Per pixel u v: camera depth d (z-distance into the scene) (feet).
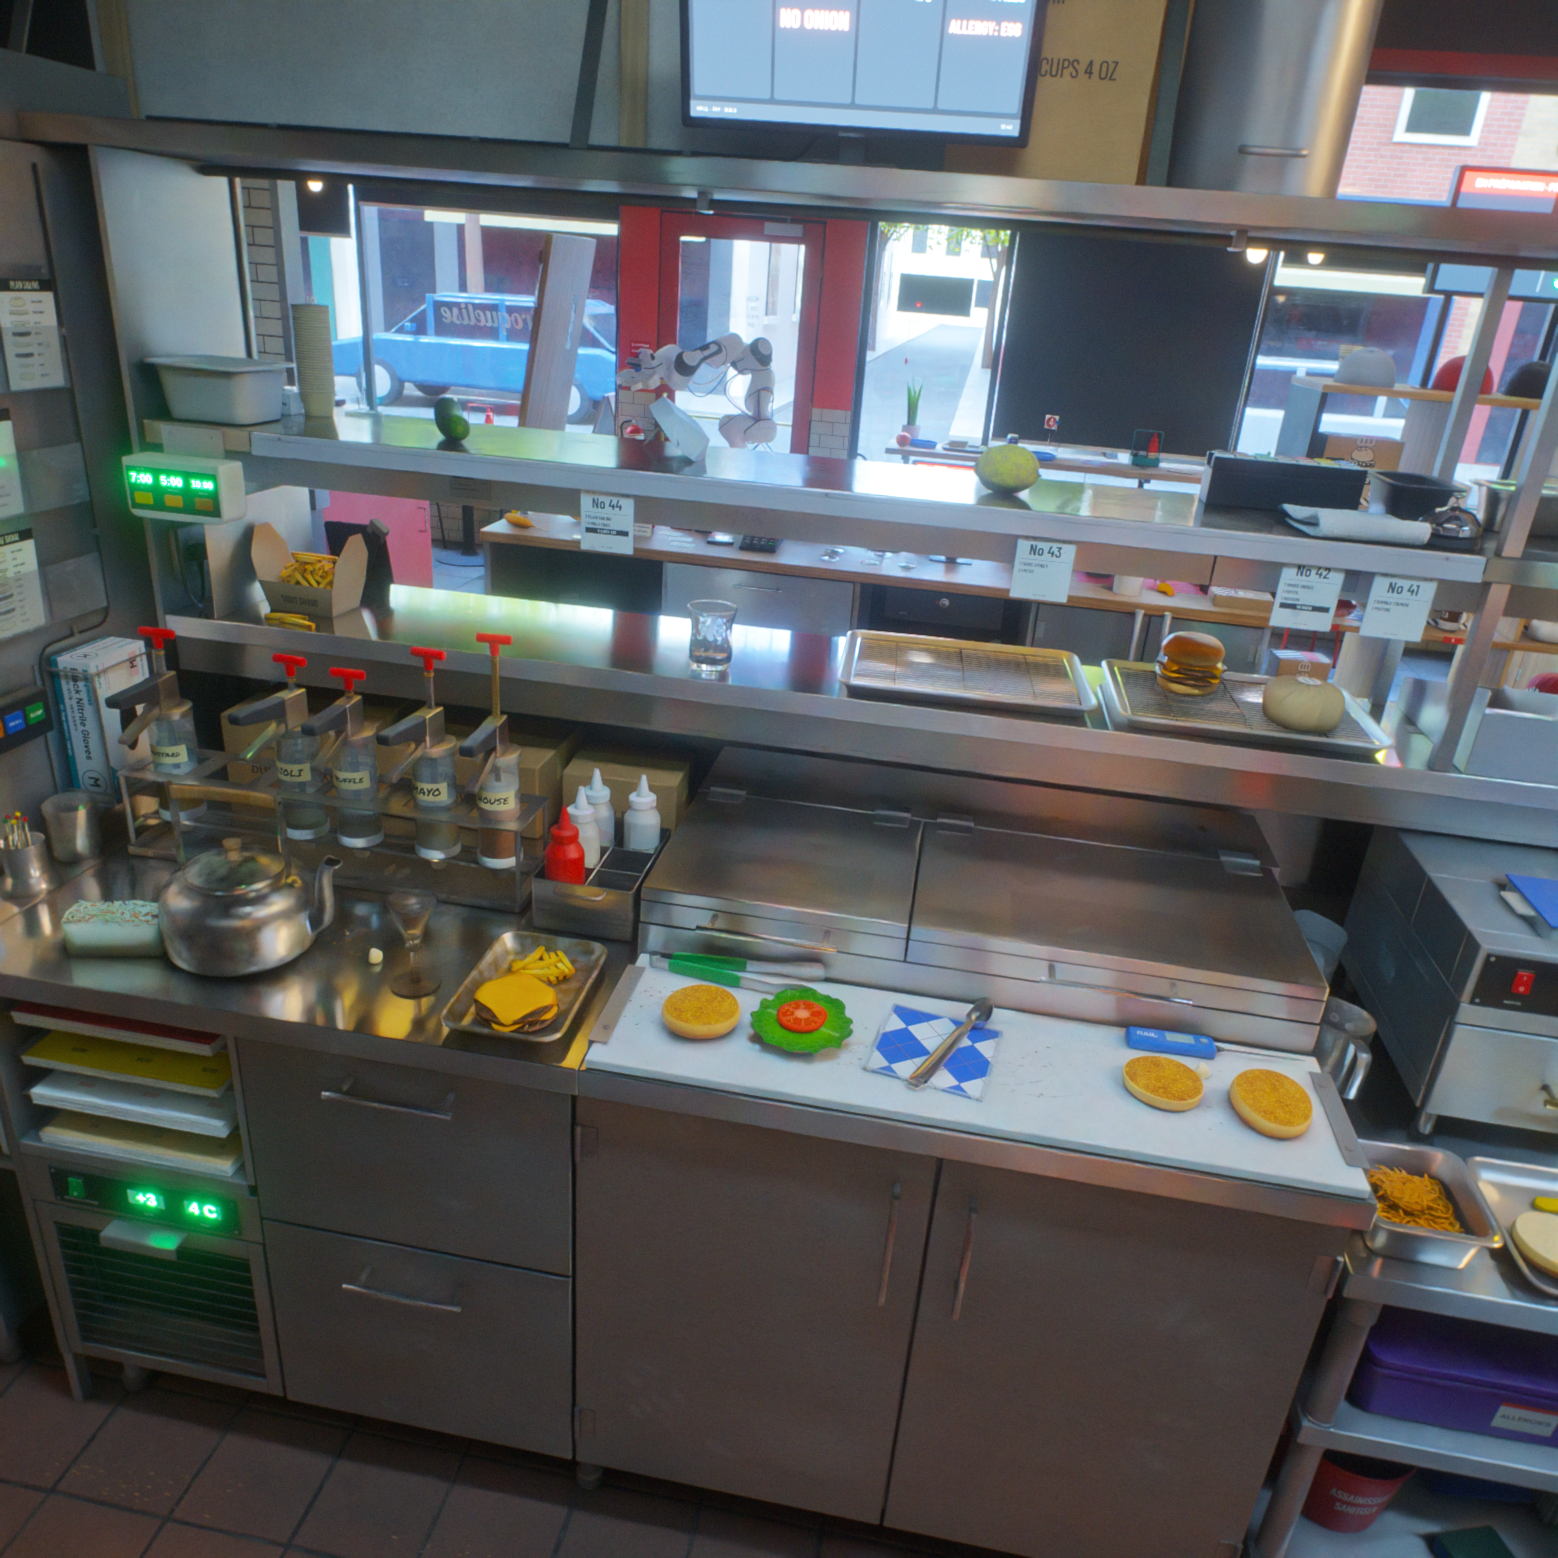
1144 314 22.194
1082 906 5.462
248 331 6.645
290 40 5.980
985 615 13.198
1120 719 5.815
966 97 4.701
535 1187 5.105
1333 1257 4.540
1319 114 4.639
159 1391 6.516
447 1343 5.592
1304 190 4.751
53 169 5.544
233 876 5.031
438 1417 5.815
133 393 5.827
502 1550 5.853
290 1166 5.308
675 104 5.798
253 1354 6.069
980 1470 5.321
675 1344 5.336
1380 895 6.062
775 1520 6.107
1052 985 5.004
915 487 5.661
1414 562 5.070
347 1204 5.341
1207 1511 5.183
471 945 5.492
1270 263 21.570
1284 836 6.785
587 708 6.426
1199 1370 4.877
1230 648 12.918
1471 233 4.614
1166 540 5.207
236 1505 5.962
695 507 5.892
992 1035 5.016
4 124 5.316
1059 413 23.115
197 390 5.832
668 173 5.016
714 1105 4.653
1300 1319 4.687
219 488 5.712
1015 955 5.152
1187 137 4.869
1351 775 5.530
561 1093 4.875
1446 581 5.434
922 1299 4.981
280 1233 5.490
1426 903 5.506
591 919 5.597
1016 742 6.088
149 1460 6.147
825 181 4.927
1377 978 5.958
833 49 4.684
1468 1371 4.997
